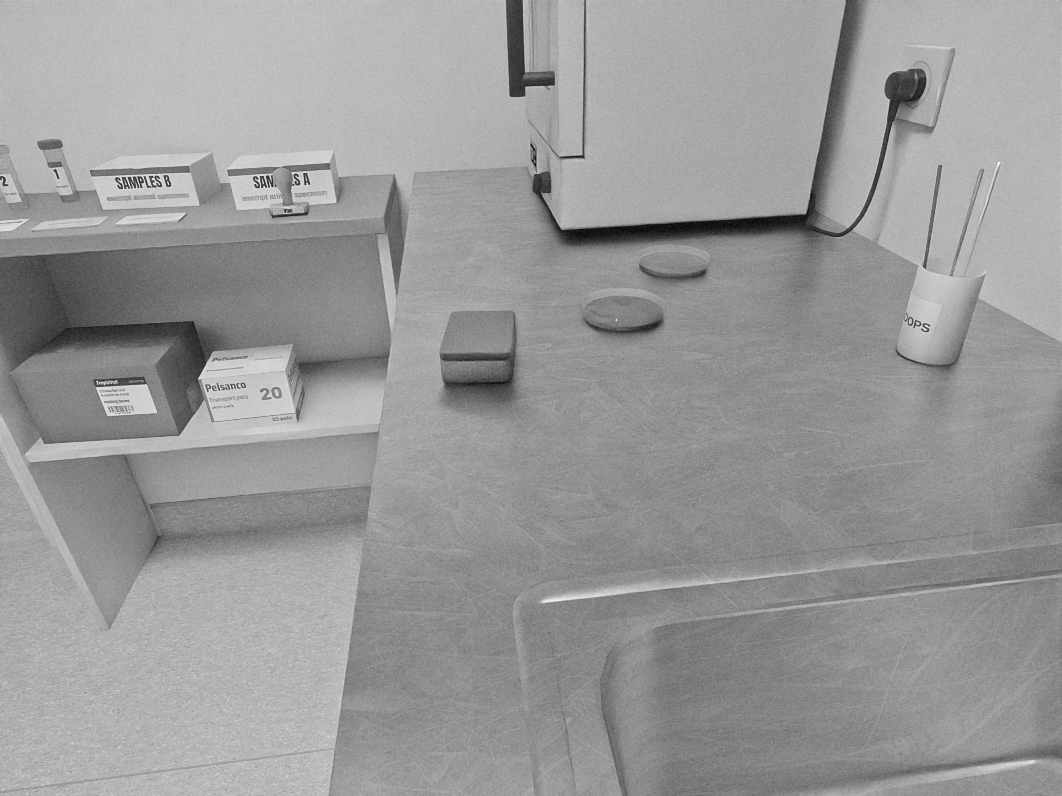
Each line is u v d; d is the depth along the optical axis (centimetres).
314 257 145.7
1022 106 66.7
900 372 60.3
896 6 83.8
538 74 88.2
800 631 38.4
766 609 37.4
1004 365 60.9
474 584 39.6
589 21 83.2
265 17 122.6
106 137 129.2
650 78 87.3
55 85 123.9
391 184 130.5
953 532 42.3
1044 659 42.2
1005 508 44.1
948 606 38.9
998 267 71.4
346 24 124.7
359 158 136.7
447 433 53.7
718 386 59.0
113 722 131.2
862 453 49.8
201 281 145.4
